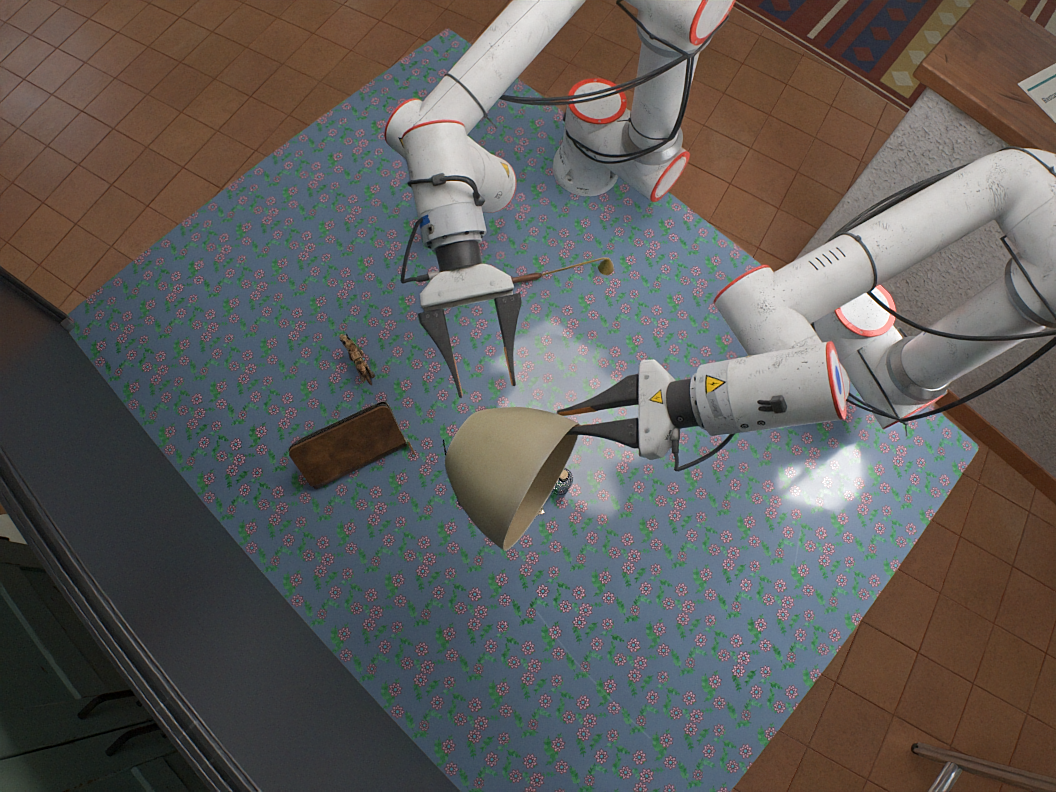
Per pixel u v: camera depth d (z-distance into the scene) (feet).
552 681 3.563
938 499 3.959
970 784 5.574
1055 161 2.329
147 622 2.002
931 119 4.688
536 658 3.603
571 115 4.071
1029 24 4.479
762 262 7.393
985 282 5.358
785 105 8.208
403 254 4.446
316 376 4.133
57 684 2.471
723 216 7.588
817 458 4.032
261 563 3.734
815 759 5.656
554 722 3.490
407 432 4.025
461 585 3.727
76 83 8.119
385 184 4.637
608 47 8.455
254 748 1.922
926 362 3.204
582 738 3.465
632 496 3.926
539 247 4.489
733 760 3.438
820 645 3.653
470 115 2.895
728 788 3.388
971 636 6.041
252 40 8.389
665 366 4.216
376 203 4.581
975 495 6.527
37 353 3.206
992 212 2.428
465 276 2.560
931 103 4.596
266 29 8.460
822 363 1.995
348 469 3.853
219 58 8.272
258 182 4.625
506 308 2.609
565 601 3.712
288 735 2.208
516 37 2.825
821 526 3.888
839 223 6.129
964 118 4.487
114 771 2.291
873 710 5.804
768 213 7.623
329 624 3.632
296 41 8.387
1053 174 2.303
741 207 7.639
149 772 2.470
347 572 3.733
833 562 3.816
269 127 7.883
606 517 3.880
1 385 2.443
